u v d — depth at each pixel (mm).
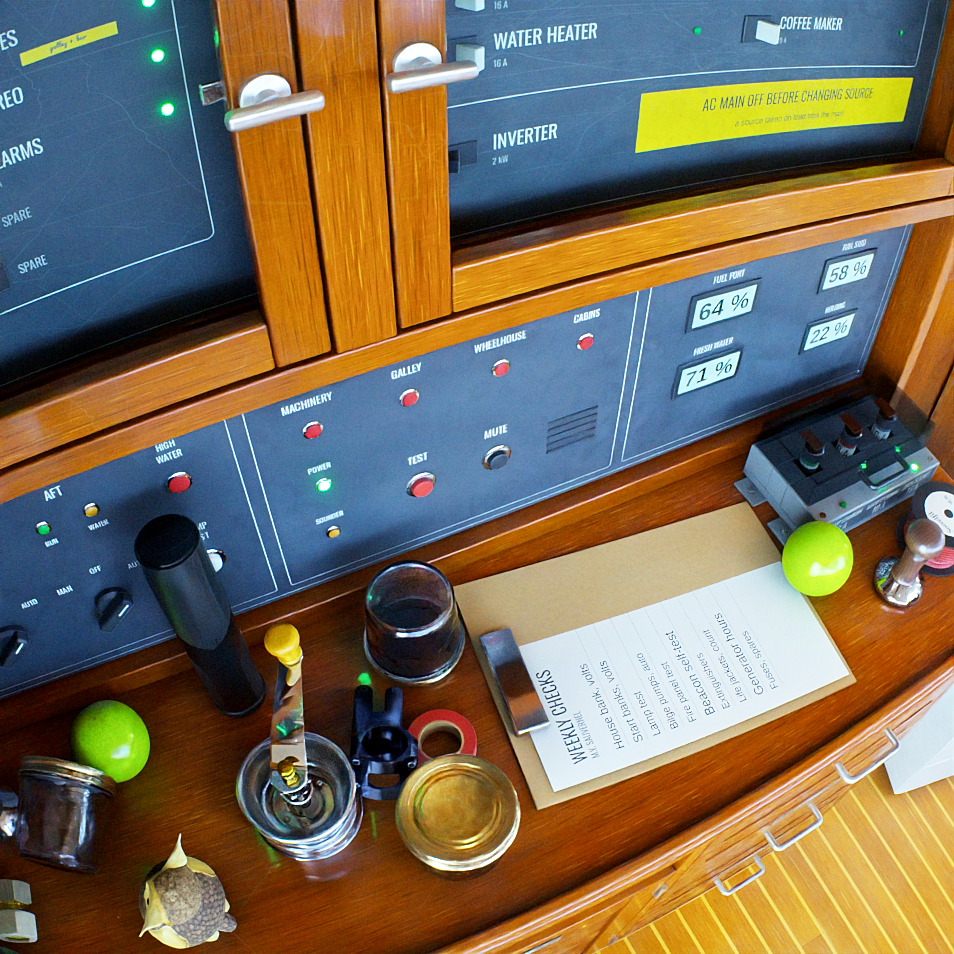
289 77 367
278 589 726
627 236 544
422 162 437
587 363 693
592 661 728
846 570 727
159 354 456
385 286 488
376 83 389
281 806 627
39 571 581
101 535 587
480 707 706
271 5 334
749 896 1387
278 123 383
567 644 740
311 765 649
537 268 531
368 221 449
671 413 800
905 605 750
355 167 421
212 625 592
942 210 678
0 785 625
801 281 742
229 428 574
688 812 638
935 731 1312
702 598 768
